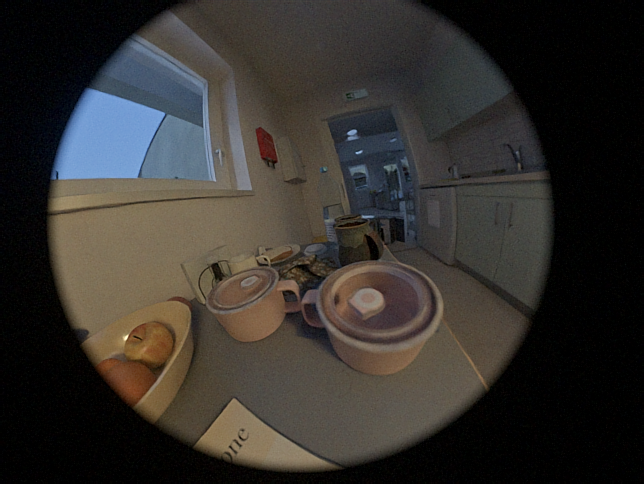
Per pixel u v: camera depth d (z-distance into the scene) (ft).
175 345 0.369
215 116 2.030
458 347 0.179
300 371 0.317
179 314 0.471
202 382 0.246
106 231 0.401
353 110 4.127
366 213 15.888
